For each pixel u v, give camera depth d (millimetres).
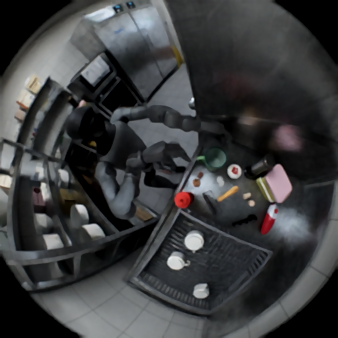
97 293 235
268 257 245
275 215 324
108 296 257
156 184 769
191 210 491
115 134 408
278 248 293
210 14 55
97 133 351
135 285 436
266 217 353
